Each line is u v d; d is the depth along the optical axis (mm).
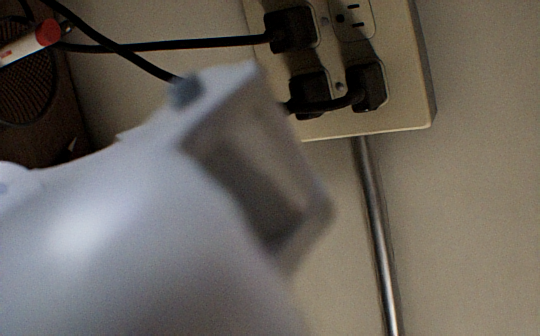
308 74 341
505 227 380
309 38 332
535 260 377
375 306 457
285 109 288
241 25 411
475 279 406
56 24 307
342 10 330
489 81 347
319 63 352
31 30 303
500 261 391
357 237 439
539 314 391
